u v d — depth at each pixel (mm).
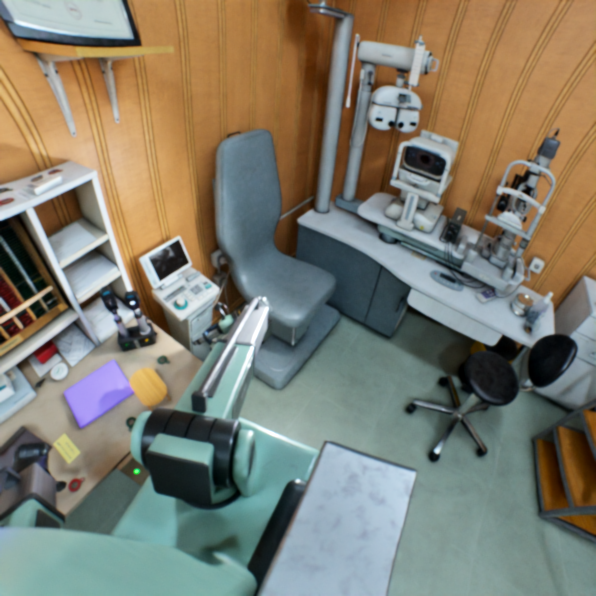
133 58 876
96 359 1046
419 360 2077
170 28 918
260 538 438
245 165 1402
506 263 1533
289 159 2036
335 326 2251
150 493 469
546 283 1802
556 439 1413
